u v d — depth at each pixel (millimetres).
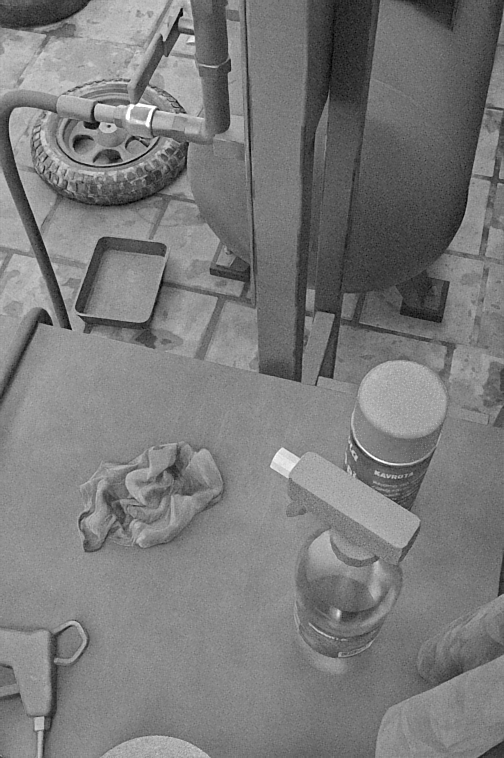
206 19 567
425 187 1270
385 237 1325
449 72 1301
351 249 1359
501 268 1921
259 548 697
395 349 1809
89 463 741
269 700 633
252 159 572
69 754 616
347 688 637
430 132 1229
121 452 747
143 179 1986
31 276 1936
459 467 732
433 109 1243
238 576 684
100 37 2393
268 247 651
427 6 1321
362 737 618
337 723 624
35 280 1930
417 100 1221
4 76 2313
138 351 803
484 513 709
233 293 1898
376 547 418
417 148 1227
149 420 763
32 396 779
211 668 646
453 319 1848
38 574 689
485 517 707
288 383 781
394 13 1285
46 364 798
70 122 2108
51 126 2067
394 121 1205
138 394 778
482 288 1894
